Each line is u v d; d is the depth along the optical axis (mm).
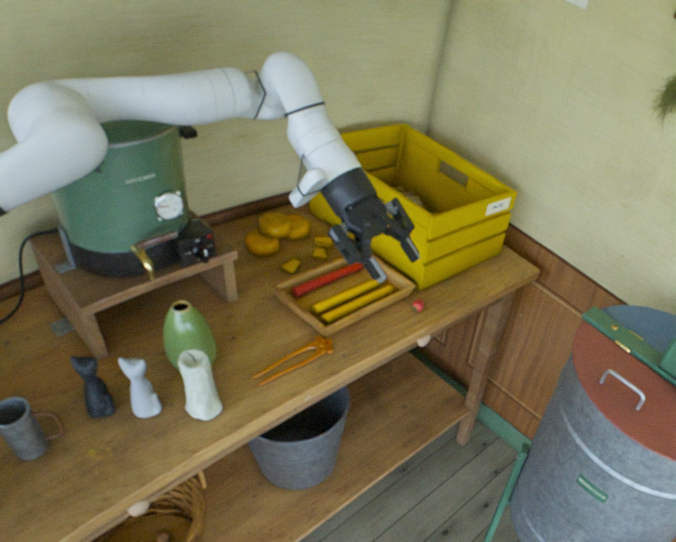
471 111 1316
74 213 599
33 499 561
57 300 723
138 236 672
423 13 1126
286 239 1090
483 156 1373
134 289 702
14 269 697
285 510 1272
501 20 1141
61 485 591
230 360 839
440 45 1241
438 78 1307
